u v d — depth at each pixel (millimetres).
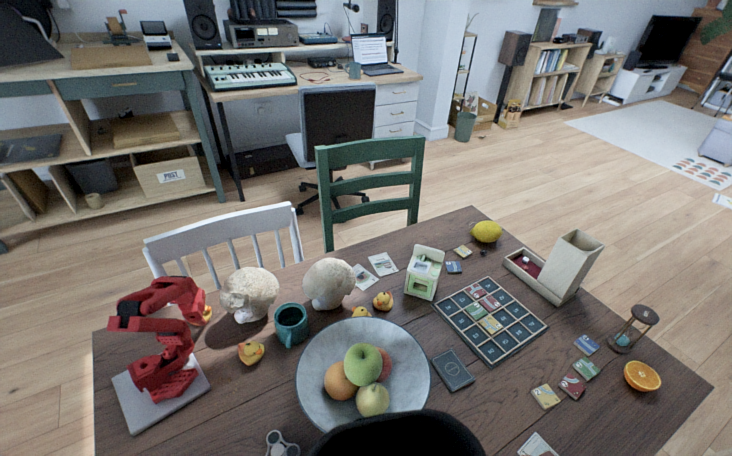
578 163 3397
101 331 805
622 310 1983
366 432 305
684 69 5297
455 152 3371
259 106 2756
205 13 2037
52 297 1752
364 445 325
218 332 826
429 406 732
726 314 2022
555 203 2803
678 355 1778
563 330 910
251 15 2249
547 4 3651
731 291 2174
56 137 2004
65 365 1495
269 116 2878
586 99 4690
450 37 2954
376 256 1066
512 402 752
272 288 815
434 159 3225
